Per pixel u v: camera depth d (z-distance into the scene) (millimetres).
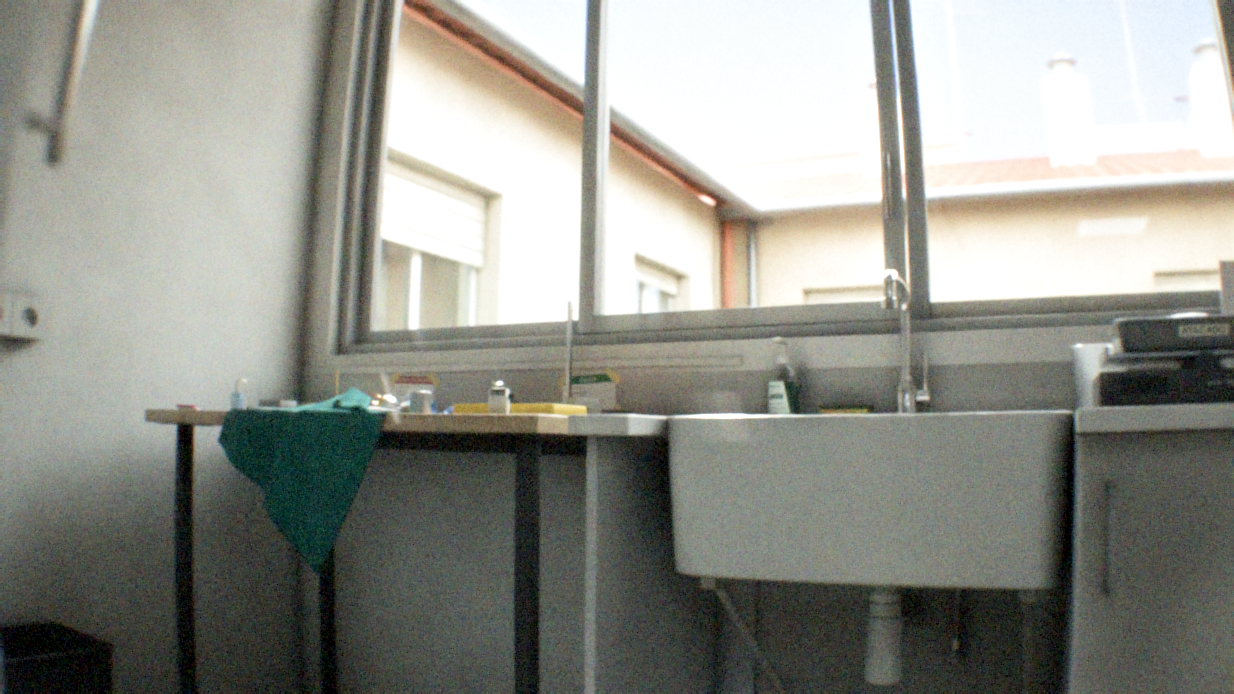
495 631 2044
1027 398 1609
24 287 1633
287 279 2348
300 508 1547
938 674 1619
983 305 1742
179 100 2011
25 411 1625
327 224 2406
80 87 1749
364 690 2196
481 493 2098
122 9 1839
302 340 2392
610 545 1400
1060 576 1135
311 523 1536
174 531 1965
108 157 1828
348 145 2441
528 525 1406
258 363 2244
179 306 2017
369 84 2476
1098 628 1026
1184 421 974
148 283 1935
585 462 1989
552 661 1973
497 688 2027
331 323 2369
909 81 1850
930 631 1637
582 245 2108
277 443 1589
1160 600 996
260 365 2250
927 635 1638
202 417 1691
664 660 1567
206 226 2096
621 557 1433
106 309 1826
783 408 1740
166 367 1976
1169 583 994
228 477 2131
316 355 2372
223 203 2147
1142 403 1078
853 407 1681
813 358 1797
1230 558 963
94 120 1789
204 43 2075
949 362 1680
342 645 2240
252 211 2236
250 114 2226
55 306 1704
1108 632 1020
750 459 1313
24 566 1590
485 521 2085
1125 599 1016
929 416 1207
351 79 2450
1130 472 1033
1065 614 1392
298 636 2302
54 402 1693
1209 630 963
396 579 2182
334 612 2167
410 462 2196
